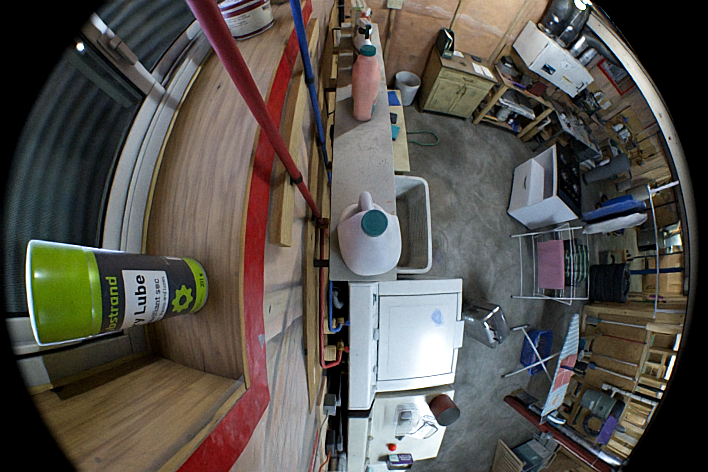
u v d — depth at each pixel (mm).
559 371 1119
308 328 556
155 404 105
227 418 145
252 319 238
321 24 497
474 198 2134
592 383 1320
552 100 1487
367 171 651
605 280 1601
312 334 618
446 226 2107
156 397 115
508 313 2032
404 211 1573
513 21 728
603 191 2195
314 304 668
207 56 235
